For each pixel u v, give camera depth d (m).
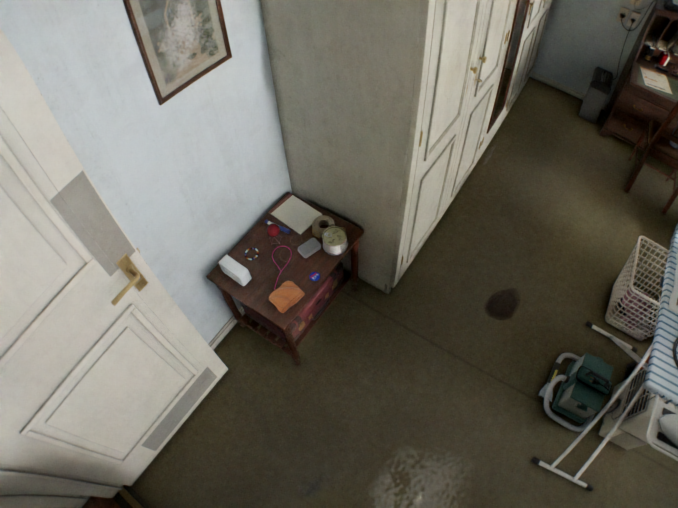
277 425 1.854
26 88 0.643
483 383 1.925
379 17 1.062
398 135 1.370
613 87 3.008
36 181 0.759
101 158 1.047
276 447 1.792
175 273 1.576
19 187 0.725
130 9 0.871
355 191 1.748
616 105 2.711
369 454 1.761
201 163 1.425
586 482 1.570
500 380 1.927
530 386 1.894
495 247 2.390
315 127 1.593
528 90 3.360
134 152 1.144
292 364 2.032
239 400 1.928
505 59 2.050
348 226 1.859
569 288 2.202
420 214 1.892
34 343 0.915
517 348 2.018
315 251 1.779
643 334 1.893
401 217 1.689
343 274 2.144
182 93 1.193
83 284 1.009
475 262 2.336
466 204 2.589
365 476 1.701
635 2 2.402
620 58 2.712
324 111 1.495
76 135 0.938
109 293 1.112
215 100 1.331
